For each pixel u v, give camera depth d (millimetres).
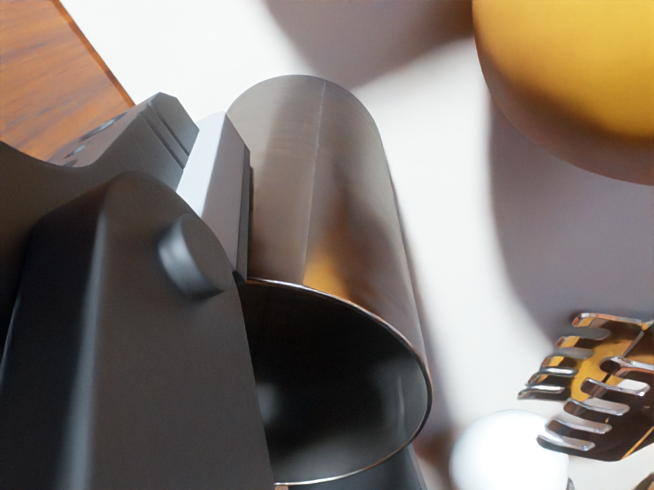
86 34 99
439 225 131
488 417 183
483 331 160
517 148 115
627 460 220
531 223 130
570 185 122
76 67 95
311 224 51
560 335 161
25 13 86
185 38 99
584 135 56
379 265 53
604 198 124
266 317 99
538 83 55
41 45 87
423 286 146
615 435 152
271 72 104
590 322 152
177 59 102
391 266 56
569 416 195
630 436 152
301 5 95
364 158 78
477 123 111
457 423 200
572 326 158
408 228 132
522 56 55
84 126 91
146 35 99
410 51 100
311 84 98
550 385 181
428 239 134
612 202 125
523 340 163
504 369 174
